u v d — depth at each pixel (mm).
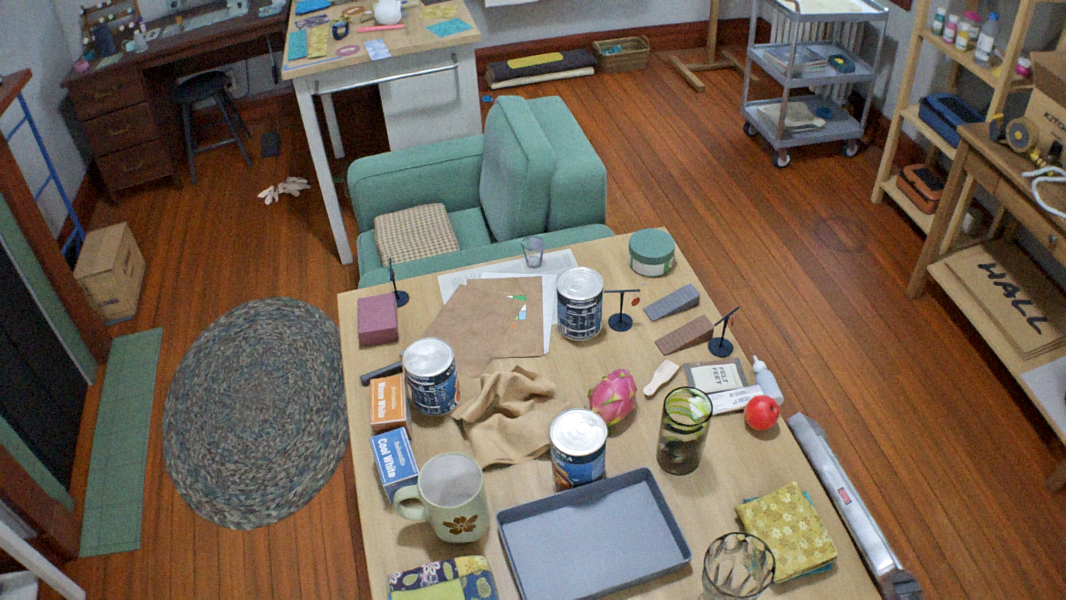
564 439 1072
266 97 3513
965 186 2246
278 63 3418
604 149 3195
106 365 2359
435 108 2349
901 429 2026
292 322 2476
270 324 2476
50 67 2724
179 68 3207
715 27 3583
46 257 2006
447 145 2156
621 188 2971
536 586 1007
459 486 1115
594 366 1316
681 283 1466
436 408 1232
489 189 1993
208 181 3211
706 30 3920
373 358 1352
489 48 3692
